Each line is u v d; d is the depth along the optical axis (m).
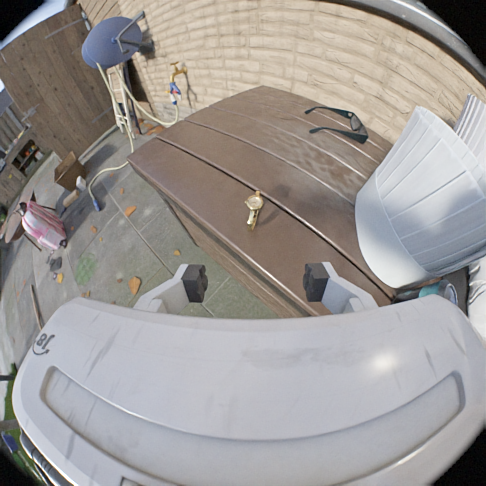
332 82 0.358
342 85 0.343
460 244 0.070
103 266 0.908
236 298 0.790
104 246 0.961
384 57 0.152
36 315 0.760
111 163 1.313
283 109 0.391
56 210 1.202
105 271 0.894
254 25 0.285
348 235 0.236
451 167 0.055
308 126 0.351
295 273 0.223
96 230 1.018
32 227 0.697
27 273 0.960
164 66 0.703
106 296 0.834
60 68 0.490
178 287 0.088
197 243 0.802
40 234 0.779
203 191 0.286
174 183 0.300
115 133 1.597
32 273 0.951
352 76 0.289
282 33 0.278
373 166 0.291
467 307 0.094
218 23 0.319
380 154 0.309
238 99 0.433
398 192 0.132
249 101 0.425
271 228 0.250
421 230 0.110
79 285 0.871
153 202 1.046
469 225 0.053
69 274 0.908
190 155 0.329
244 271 0.470
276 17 0.219
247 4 0.193
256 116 0.376
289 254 0.233
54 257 0.981
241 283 0.740
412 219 0.120
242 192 0.278
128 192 1.114
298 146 0.318
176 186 0.296
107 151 1.432
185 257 0.887
